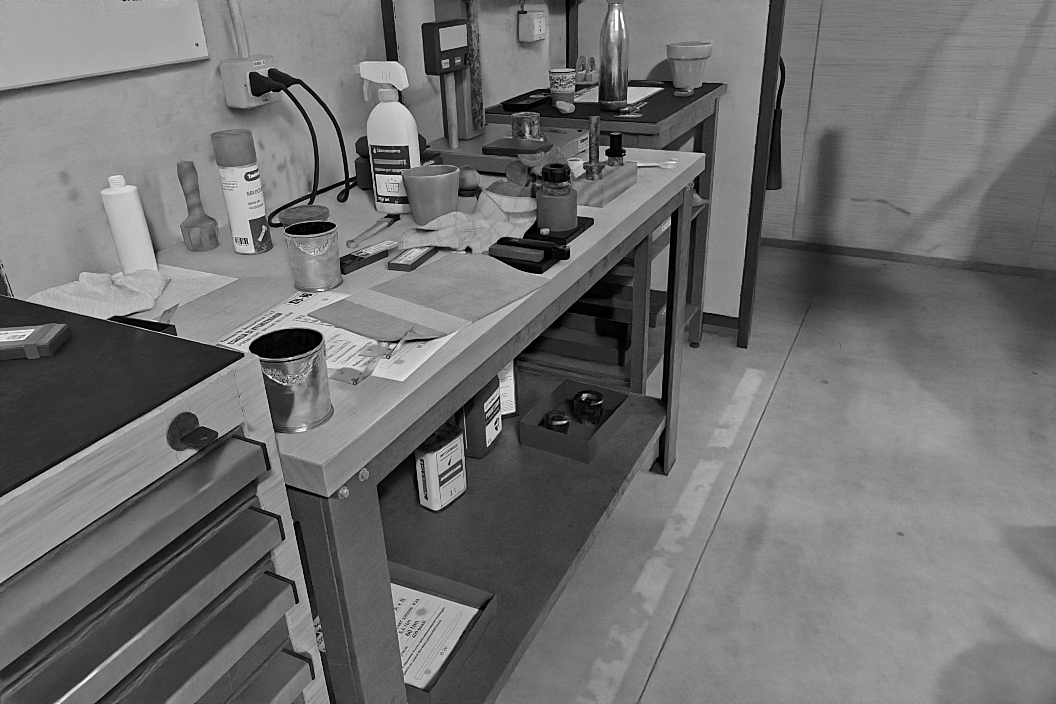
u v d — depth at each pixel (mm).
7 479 513
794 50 3537
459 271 1237
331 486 800
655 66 2671
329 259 1178
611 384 2418
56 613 505
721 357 2898
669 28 2599
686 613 1785
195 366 650
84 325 732
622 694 1596
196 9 1351
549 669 1657
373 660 974
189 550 644
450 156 1797
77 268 1260
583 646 1709
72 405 598
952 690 1580
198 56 1371
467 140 1904
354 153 1821
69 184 1223
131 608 592
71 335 708
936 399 2586
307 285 1184
